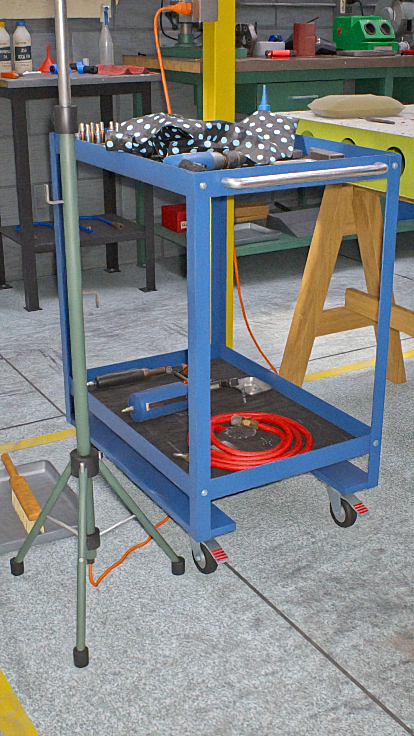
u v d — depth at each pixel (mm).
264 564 1917
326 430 2054
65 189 1500
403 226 4087
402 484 2237
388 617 1746
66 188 1499
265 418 2058
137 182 3982
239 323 3379
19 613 1759
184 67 3403
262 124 1966
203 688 1564
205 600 1800
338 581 1858
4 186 3758
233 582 1856
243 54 3558
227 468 1871
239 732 1466
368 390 2787
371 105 2113
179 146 1759
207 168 1743
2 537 2009
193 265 1592
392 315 2478
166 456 1937
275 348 3131
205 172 1543
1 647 1664
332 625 1724
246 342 3187
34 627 1719
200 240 1576
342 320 2664
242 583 1853
